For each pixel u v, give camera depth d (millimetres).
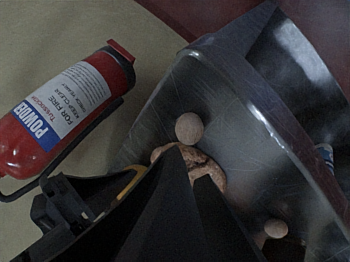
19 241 306
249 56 661
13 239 300
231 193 172
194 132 110
